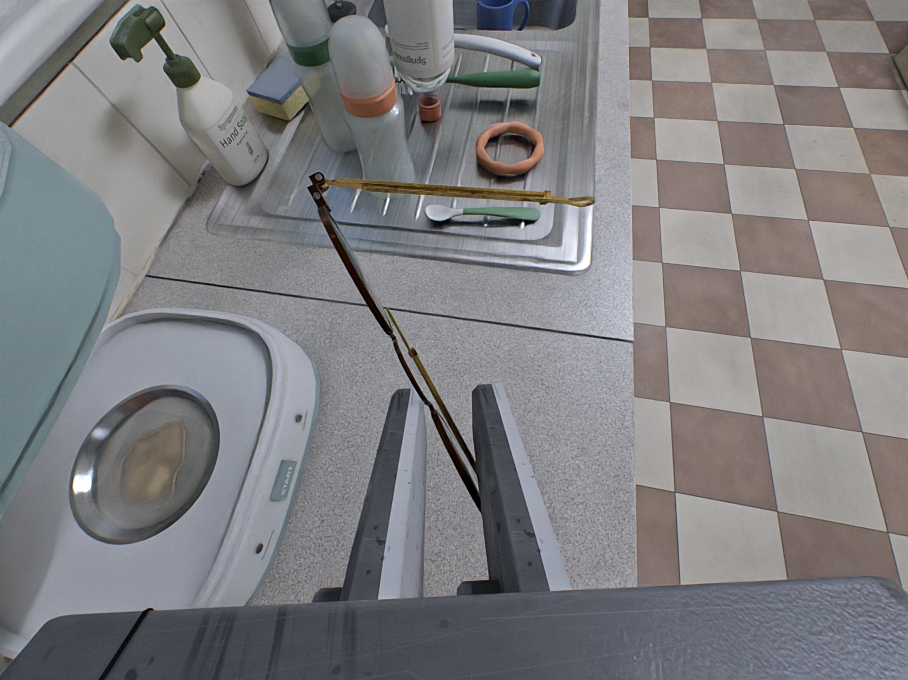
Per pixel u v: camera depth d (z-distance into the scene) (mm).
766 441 1112
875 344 1205
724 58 1832
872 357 1189
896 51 1757
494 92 500
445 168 449
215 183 464
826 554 989
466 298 369
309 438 306
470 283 376
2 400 106
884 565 970
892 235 1361
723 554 1006
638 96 1769
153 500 263
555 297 362
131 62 368
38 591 234
